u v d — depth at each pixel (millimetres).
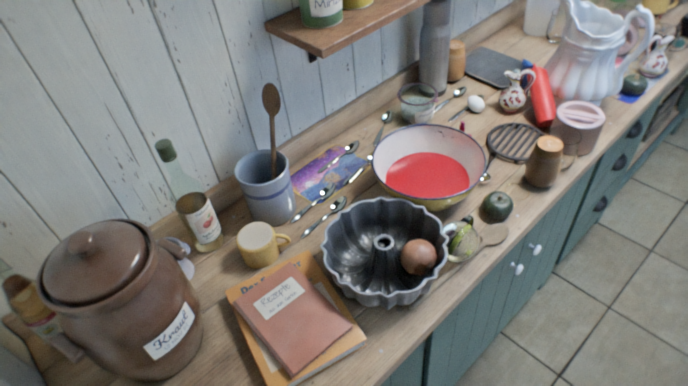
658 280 1957
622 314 1866
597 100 1296
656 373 1694
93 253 711
